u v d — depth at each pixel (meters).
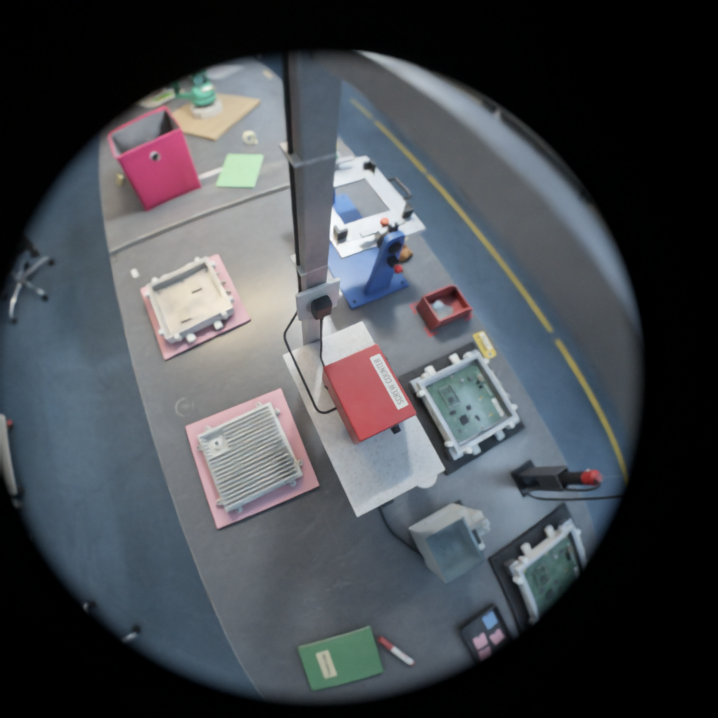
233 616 0.726
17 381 1.788
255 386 0.926
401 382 0.924
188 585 1.457
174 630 1.375
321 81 0.199
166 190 1.116
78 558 1.465
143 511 1.569
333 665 0.678
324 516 0.813
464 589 0.751
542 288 0.111
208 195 1.179
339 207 1.147
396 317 1.008
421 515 0.816
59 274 2.062
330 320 1.001
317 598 0.746
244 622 0.722
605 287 0.085
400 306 1.021
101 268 2.072
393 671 0.680
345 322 0.999
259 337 0.978
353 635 0.706
